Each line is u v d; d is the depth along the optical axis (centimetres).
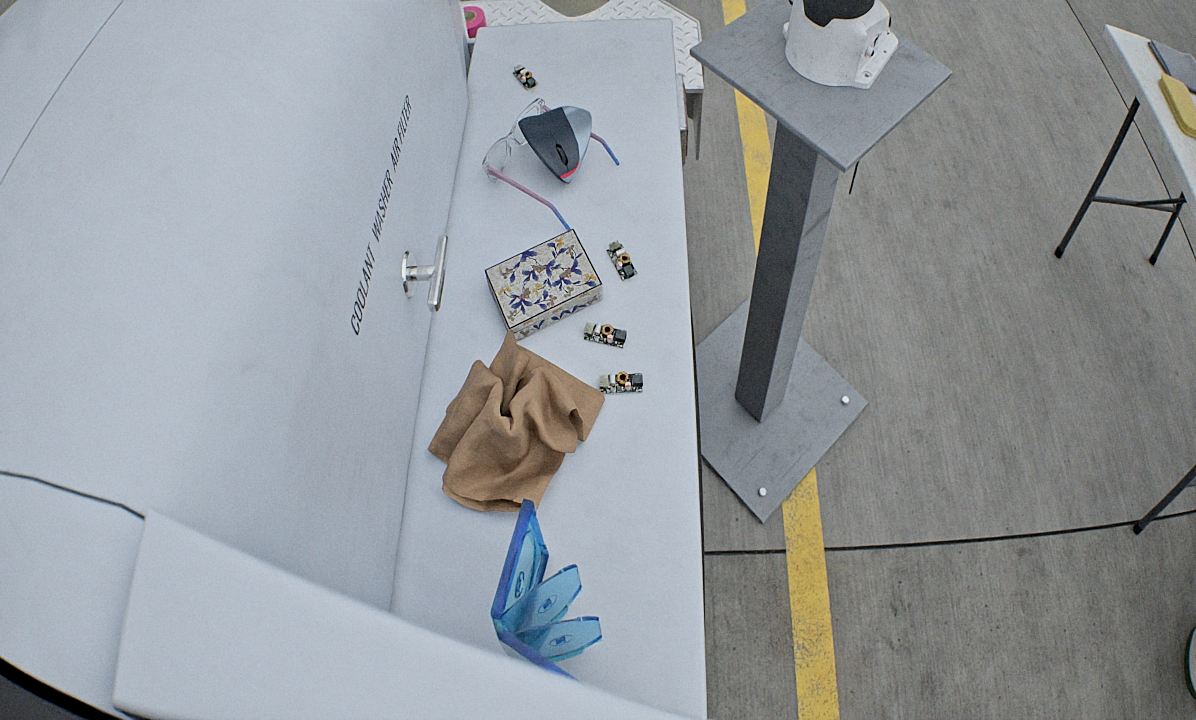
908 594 170.2
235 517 44.4
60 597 32.2
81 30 67.9
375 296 70.5
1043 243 221.4
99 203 48.3
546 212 98.2
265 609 31.0
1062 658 158.1
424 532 77.1
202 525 41.1
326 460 58.5
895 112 108.4
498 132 106.5
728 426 193.5
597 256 94.0
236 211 50.2
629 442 81.2
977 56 270.1
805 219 135.3
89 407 38.6
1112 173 237.9
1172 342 200.4
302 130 58.5
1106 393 193.2
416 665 29.7
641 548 75.3
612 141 104.3
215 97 55.6
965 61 268.2
